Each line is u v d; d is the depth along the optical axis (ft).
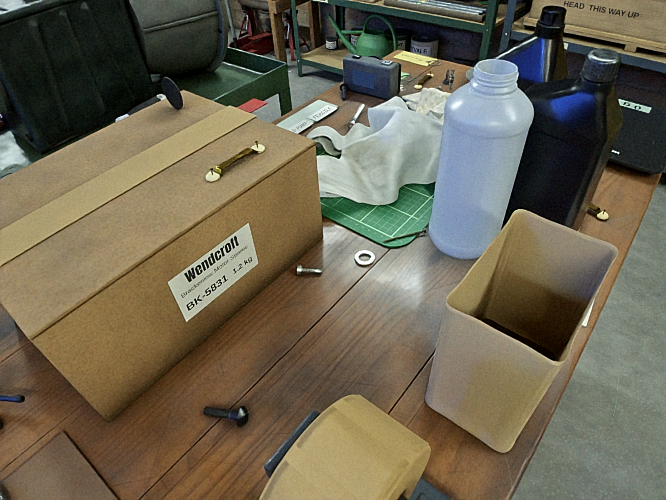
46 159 1.583
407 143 1.937
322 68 8.572
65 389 1.429
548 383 0.923
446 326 1.029
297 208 1.641
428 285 1.664
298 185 1.586
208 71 3.065
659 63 5.011
